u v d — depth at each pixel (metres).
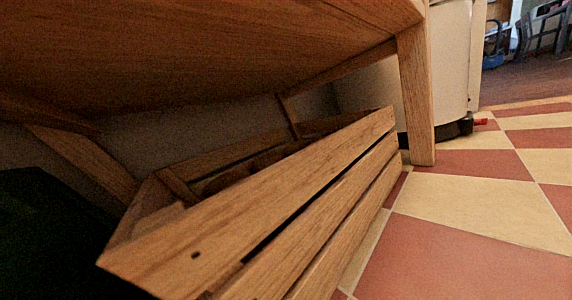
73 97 0.157
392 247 0.184
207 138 0.372
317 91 0.654
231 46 0.145
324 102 0.690
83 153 0.237
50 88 0.131
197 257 0.072
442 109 0.374
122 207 0.280
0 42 0.080
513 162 0.270
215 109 0.383
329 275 0.150
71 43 0.092
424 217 0.212
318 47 0.206
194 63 0.157
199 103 0.336
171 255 0.066
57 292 0.120
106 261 0.054
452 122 0.393
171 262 0.066
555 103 0.472
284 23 0.132
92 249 0.176
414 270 0.156
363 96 0.418
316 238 0.135
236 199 0.085
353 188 0.181
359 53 0.293
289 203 0.112
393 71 0.351
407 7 0.164
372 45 0.265
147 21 0.092
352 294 0.151
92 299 0.137
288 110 0.520
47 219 0.160
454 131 0.407
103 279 0.159
